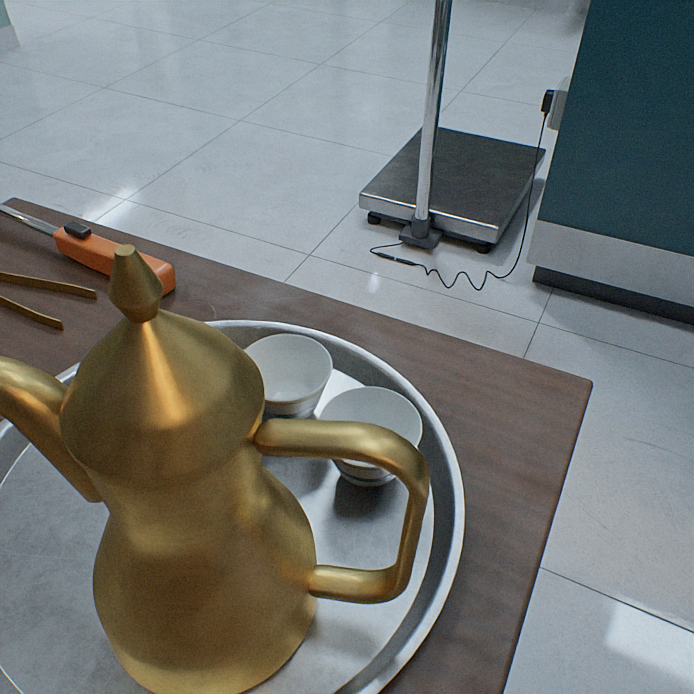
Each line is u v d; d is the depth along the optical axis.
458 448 0.434
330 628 0.344
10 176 2.022
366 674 0.320
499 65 2.751
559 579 1.072
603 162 1.359
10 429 0.423
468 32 3.052
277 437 0.249
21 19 3.095
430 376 0.483
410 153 1.963
